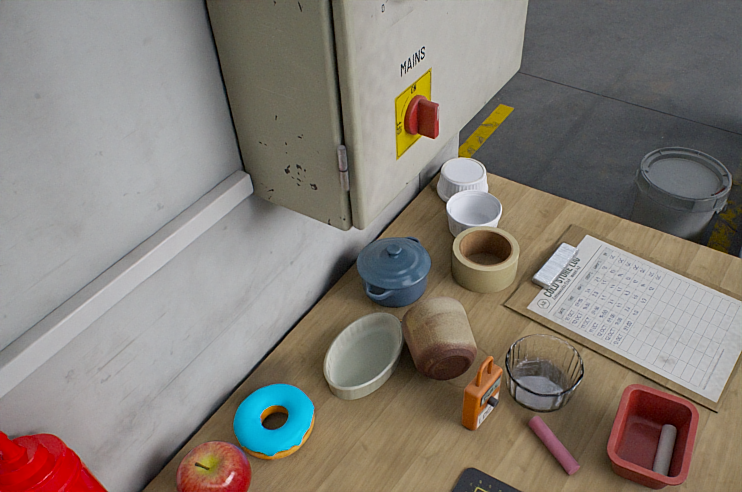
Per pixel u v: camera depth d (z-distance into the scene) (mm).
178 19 572
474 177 1116
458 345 824
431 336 828
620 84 3175
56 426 620
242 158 708
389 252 930
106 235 589
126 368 675
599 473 789
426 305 854
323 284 983
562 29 3570
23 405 577
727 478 789
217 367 818
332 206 683
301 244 886
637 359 905
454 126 807
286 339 919
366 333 923
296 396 815
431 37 669
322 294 992
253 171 711
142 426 732
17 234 512
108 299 595
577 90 3125
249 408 800
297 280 912
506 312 965
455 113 795
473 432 824
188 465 707
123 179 583
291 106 617
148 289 661
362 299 975
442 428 827
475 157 2728
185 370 763
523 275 1019
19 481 543
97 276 597
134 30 537
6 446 539
